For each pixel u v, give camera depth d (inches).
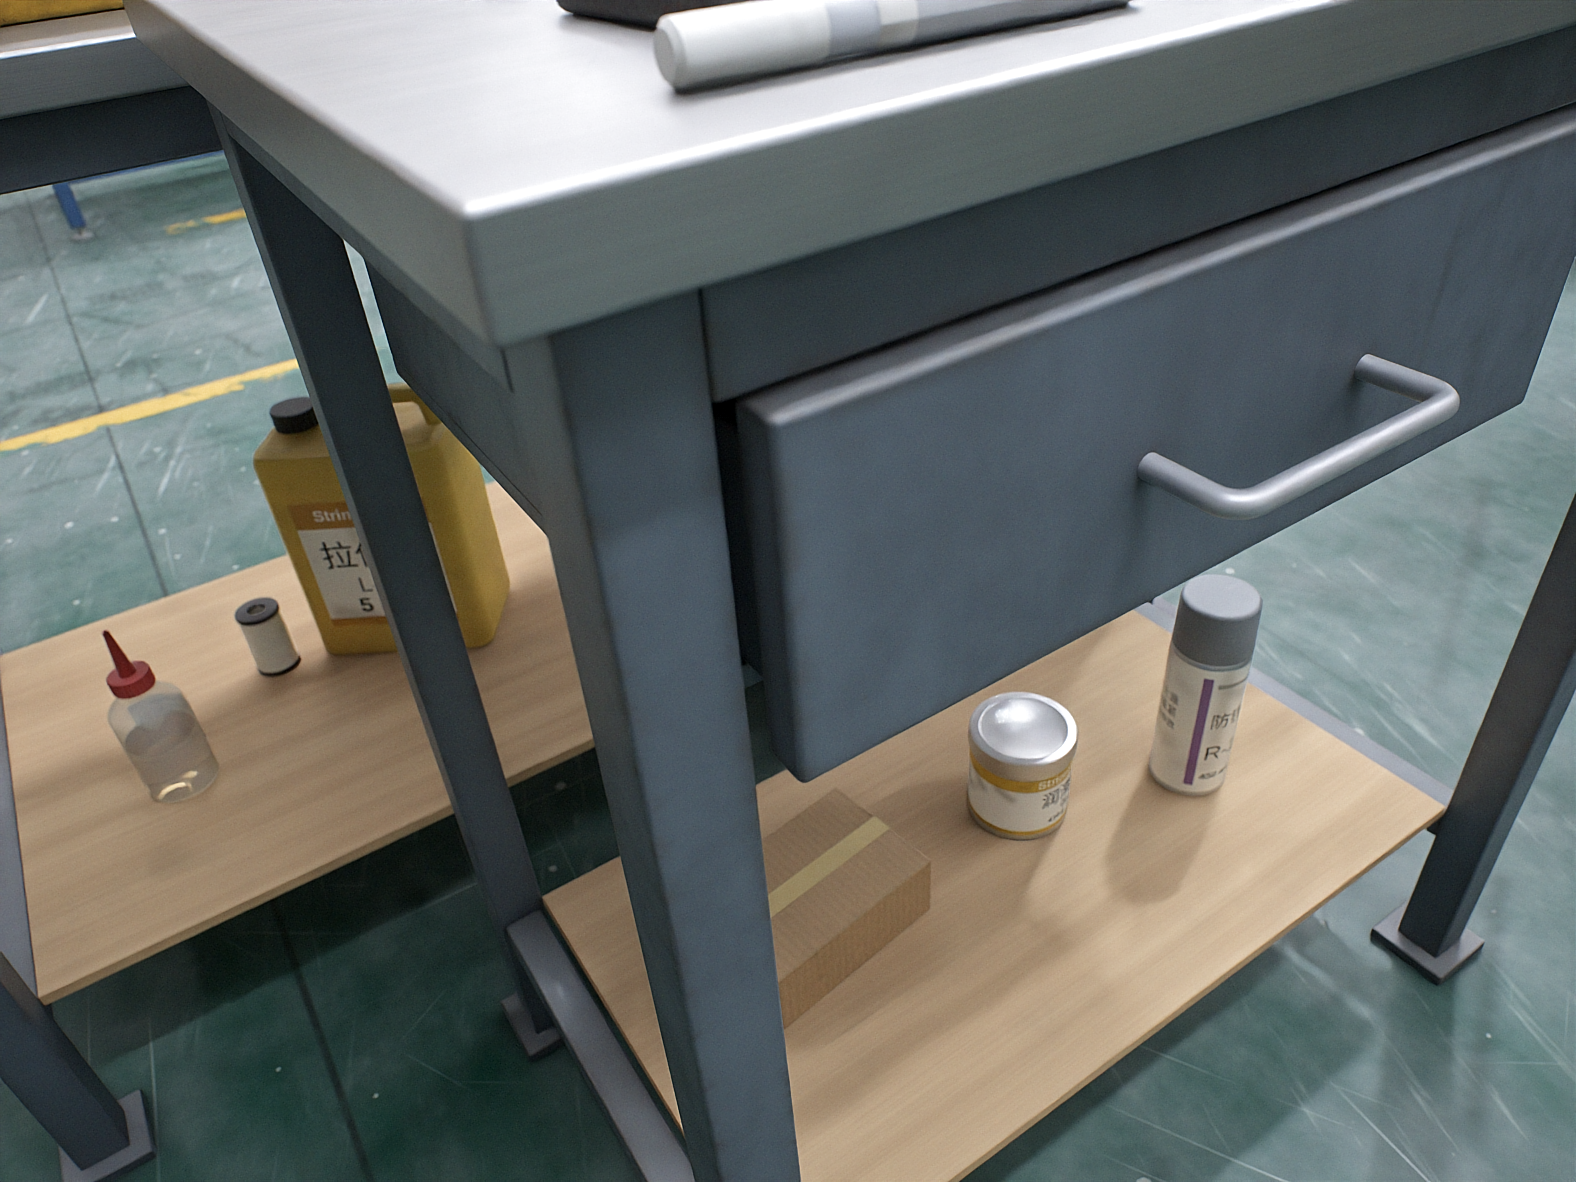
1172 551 16.91
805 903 33.86
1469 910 40.37
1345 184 16.12
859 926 33.53
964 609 14.75
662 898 14.99
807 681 13.70
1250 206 14.84
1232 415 16.08
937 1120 30.67
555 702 45.56
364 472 27.31
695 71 10.71
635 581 12.10
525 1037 40.98
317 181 12.54
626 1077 32.78
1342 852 36.98
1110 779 40.23
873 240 11.70
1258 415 16.45
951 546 14.00
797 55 11.14
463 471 45.96
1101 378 14.07
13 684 48.86
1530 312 19.72
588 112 10.59
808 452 11.95
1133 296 13.68
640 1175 31.00
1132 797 39.48
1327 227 15.20
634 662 12.64
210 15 17.04
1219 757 38.35
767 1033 17.93
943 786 40.49
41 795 43.19
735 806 14.82
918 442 12.80
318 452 43.28
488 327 9.05
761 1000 17.38
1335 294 16.07
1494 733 35.65
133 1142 38.74
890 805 39.93
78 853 40.65
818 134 9.85
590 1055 33.42
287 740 44.78
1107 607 16.65
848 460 12.33
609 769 14.77
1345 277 16.01
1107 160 11.92
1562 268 19.60
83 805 42.60
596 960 35.53
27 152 24.30
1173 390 15.02
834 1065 32.15
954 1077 31.62
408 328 23.34
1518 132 17.53
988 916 35.88
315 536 45.14
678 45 10.55
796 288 11.45
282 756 44.05
